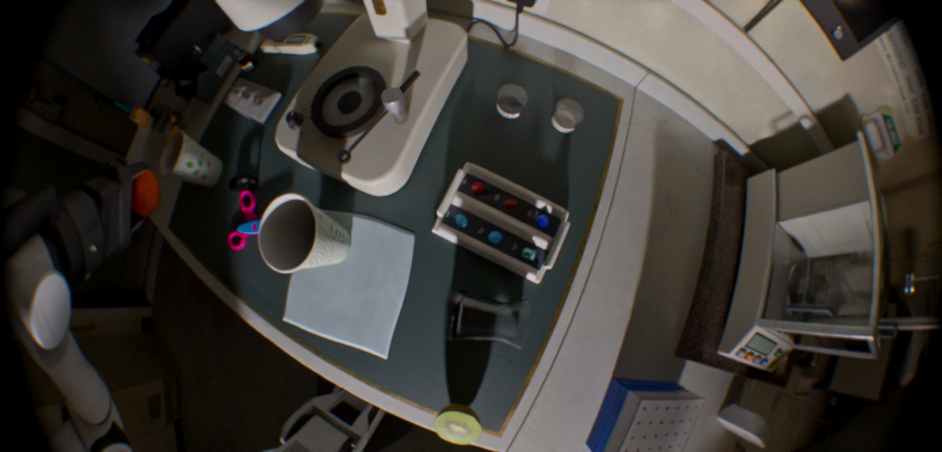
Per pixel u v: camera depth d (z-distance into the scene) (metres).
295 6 0.124
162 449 0.653
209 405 1.023
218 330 1.107
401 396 0.318
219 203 0.346
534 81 0.382
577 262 0.346
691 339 0.307
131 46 0.252
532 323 0.335
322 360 0.321
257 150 0.359
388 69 0.312
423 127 0.321
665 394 0.266
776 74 0.175
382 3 0.242
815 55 0.104
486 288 0.340
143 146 0.362
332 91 0.306
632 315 0.338
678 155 0.374
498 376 0.325
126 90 0.321
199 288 1.133
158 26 0.213
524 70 0.384
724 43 0.216
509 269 0.339
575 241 0.350
